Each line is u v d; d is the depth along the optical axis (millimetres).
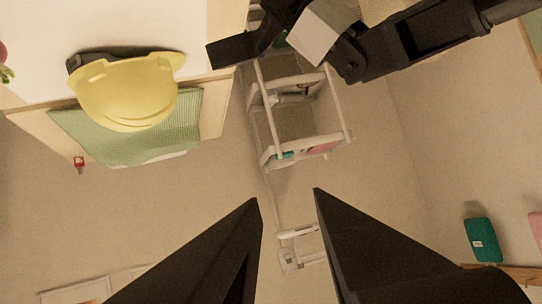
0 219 1989
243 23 977
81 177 2109
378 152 2480
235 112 2361
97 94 891
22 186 2044
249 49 371
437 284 52
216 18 912
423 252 72
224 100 1458
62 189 2077
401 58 328
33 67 913
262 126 2373
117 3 769
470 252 2151
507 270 1893
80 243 2034
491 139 1847
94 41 874
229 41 370
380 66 342
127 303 74
